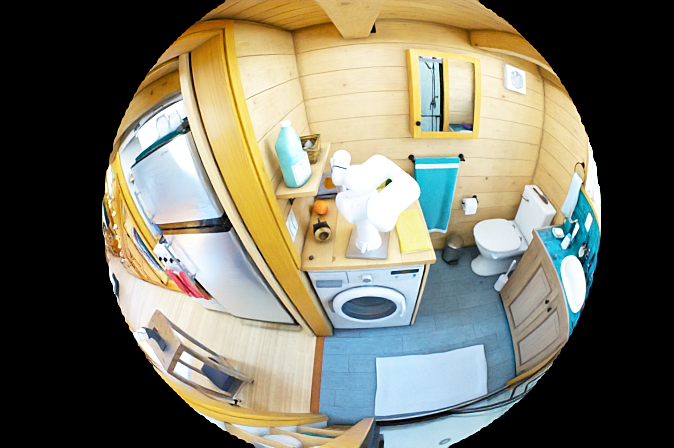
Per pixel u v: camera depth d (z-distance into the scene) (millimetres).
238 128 566
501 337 1291
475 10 347
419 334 1512
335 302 1246
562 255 865
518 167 1474
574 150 793
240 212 779
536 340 838
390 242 1102
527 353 888
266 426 386
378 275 1106
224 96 493
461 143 1410
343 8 328
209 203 802
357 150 1499
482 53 932
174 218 865
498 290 1631
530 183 1559
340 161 915
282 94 913
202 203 800
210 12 172
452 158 1413
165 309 1753
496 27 471
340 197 849
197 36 252
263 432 355
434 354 1337
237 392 1071
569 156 891
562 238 959
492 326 1398
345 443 248
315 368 1383
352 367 1374
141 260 1668
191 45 296
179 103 789
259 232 845
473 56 968
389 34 959
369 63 1102
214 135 573
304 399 1173
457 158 1412
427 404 1023
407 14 733
